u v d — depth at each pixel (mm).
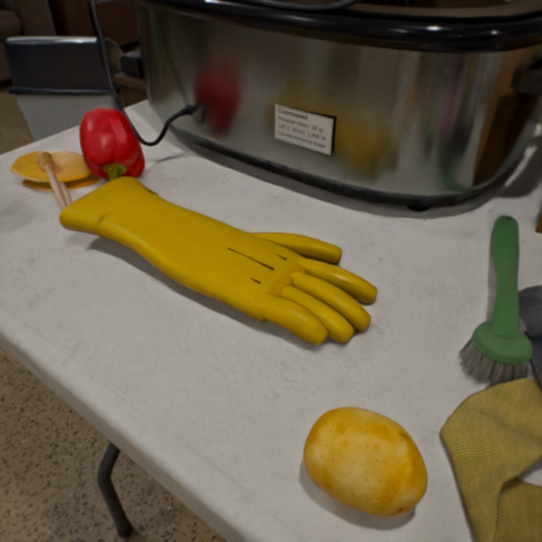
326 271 443
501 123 489
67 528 1001
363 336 414
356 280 439
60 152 651
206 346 407
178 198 596
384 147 500
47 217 565
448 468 321
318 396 367
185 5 538
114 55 1651
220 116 603
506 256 455
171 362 394
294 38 486
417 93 459
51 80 1624
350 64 468
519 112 502
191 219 490
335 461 274
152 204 507
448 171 505
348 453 272
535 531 286
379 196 545
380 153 505
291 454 330
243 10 495
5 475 1092
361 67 464
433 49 425
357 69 467
